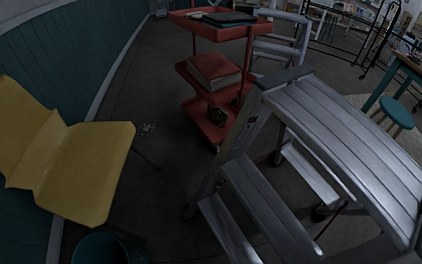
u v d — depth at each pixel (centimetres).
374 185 17.1
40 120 48.1
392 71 85.9
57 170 48.3
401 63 77.5
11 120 35.9
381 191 16.3
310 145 23.7
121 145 56.5
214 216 55.4
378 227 64.6
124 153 55.7
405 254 9.9
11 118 35.9
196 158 104.7
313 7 424.3
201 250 67.9
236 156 45.5
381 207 14.7
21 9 45.9
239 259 44.8
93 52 130.2
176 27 304.5
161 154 106.1
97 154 53.7
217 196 60.7
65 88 91.0
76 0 93.7
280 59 143.3
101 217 38.4
